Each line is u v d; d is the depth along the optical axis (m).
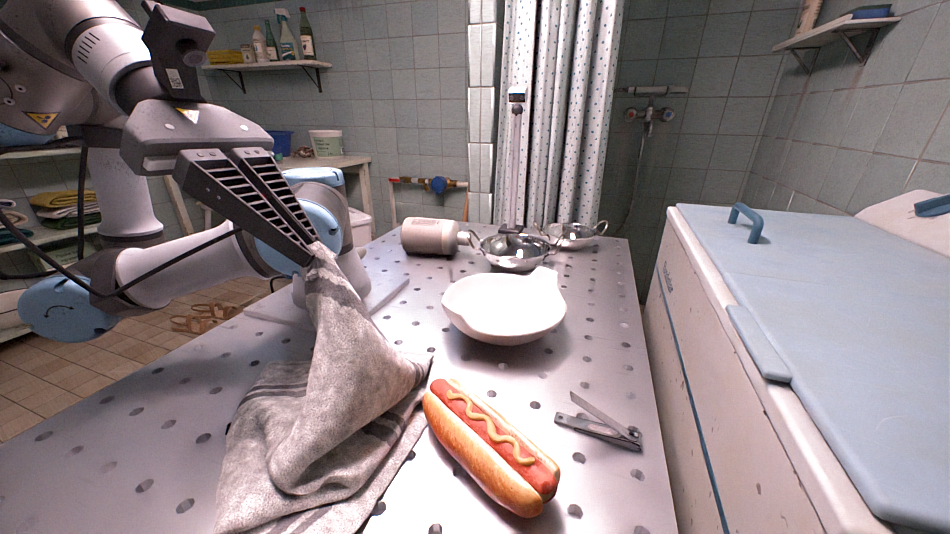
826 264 0.491
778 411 0.267
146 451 0.332
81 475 0.310
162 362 0.450
